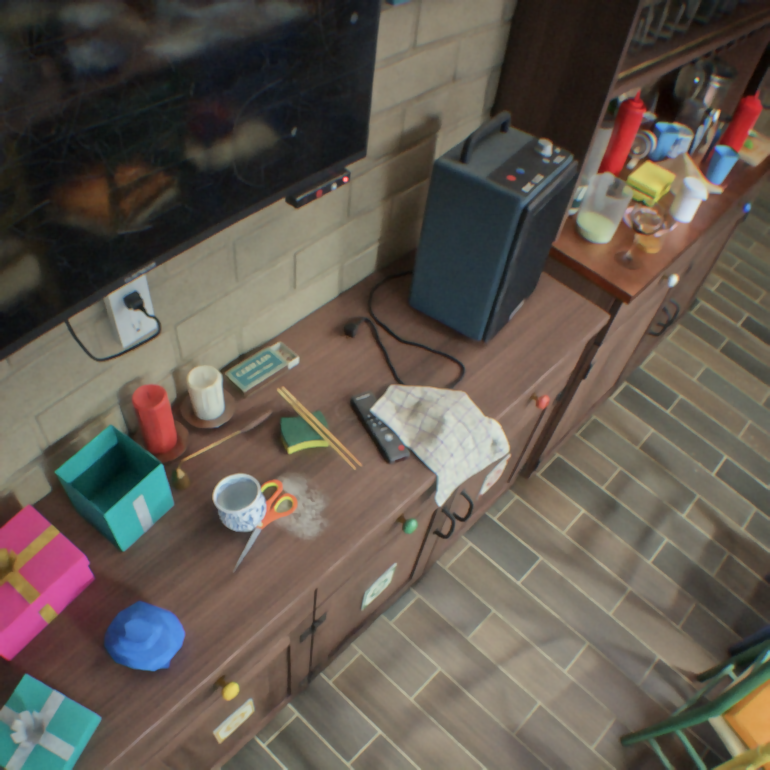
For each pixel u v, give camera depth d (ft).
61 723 3.064
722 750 5.905
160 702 3.242
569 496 7.326
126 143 2.379
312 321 4.610
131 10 1.990
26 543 3.325
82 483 3.659
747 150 5.932
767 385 8.403
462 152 3.605
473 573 6.803
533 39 3.898
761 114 10.786
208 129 2.616
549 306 4.803
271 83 2.672
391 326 4.613
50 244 2.447
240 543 3.707
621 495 7.362
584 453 7.641
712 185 5.390
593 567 6.882
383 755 5.855
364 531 3.773
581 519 7.179
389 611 6.563
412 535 5.001
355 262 4.639
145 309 3.156
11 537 3.339
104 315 3.267
